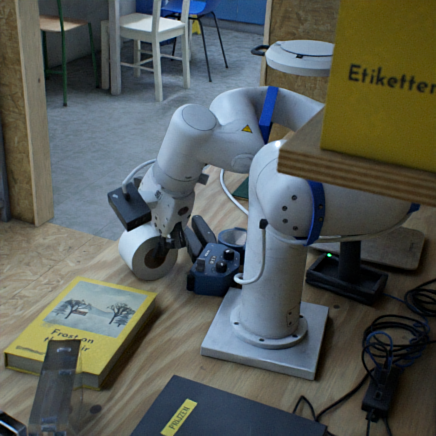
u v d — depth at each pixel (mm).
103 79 4803
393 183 404
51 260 2775
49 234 2963
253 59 5798
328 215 899
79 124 4181
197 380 1020
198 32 6474
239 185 1629
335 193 889
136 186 1219
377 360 1087
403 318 1189
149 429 889
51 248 2859
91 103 4544
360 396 1011
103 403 970
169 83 5053
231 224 1465
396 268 1340
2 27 2667
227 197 1583
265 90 1095
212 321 1151
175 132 1017
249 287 1055
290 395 1003
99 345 1034
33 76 2750
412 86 386
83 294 1150
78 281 1184
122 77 5114
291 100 1095
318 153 420
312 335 1103
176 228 1149
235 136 1023
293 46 1447
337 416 972
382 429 956
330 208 895
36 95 2793
